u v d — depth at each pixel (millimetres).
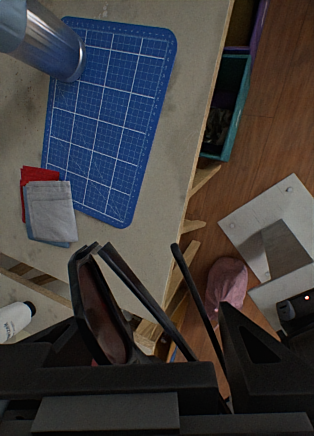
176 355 1336
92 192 400
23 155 452
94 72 351
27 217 467
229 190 1023
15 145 455
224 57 716
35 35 270
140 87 327
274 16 833
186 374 65
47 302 521
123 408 61
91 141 379
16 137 449
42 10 273
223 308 115
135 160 355
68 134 394
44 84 396
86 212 415
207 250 1124
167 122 326
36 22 265
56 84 382
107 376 67
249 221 1006
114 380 65
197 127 311
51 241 458
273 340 97
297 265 510
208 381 63
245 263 1064
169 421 58
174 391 63
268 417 61
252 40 677
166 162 339
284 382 82
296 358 89
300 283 418
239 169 989
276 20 833
